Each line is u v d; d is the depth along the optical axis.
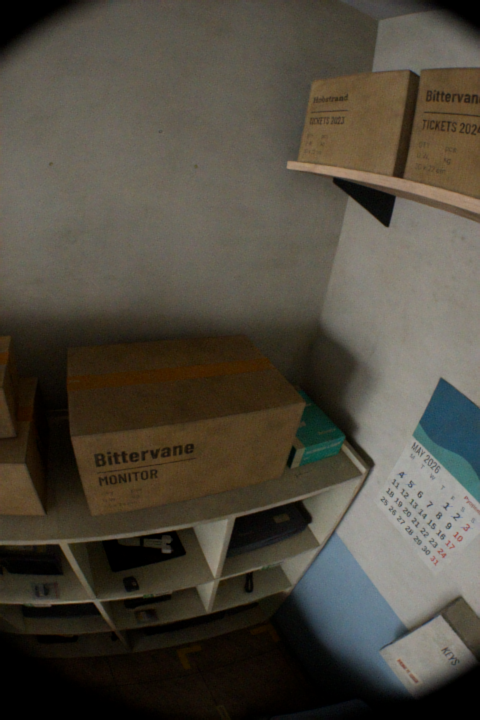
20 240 0.629
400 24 0.576
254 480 0.781
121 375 0.682
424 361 0.738
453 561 0.615
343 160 0.601
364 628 0.867
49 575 0.734
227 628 1.379
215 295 0.911
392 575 0.793
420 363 0.750
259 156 0.766
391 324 0.828
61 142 0.566
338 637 0.989
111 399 0.610
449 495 0.652
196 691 1.048
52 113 0.520
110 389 0.636
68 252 0.697
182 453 0.635
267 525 1.030
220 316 0.948
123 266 0.771
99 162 0.627
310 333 1.112
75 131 0.567
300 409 0.721
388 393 0.847
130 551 0.895
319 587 1.123
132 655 1.168
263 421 0.688
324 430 0.906
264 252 0.906
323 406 1.103
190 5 0.487
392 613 0.766
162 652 1.231
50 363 0.801
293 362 1.143
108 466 0.572
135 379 0.679
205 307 0.916
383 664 0.747
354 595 0.935
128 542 0.898
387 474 0.846
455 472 0.644
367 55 0.696
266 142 0.753
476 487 0.588
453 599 0.585
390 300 0.825
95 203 0.671
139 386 0.662
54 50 0.435
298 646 1.260
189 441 0.627
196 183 0.744
